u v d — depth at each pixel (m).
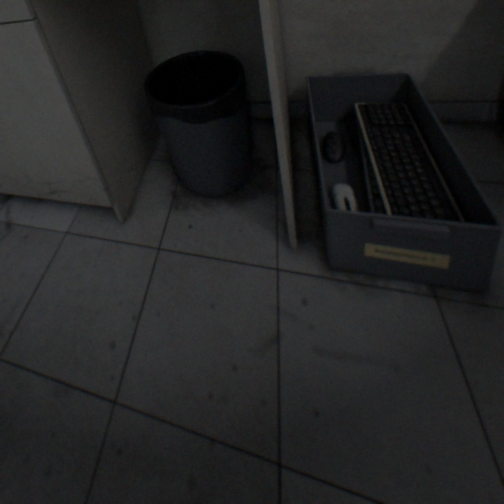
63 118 0.834
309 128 1.156
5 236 1.058
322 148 1.062
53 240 1.004
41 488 0.578
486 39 0.924
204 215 0.959
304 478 0.523
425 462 0.509
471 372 0.578
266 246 0.844
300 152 1.075
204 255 0.861
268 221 0.899
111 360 0.713
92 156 0.880
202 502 0.525
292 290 0.747
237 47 1.165
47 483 0.581
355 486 0.505
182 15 1.173
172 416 0.617
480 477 0.487
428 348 0.616
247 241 0.866
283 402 0.599
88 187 0.937
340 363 0.626
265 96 1.221
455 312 0.651
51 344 0.766
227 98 0.851
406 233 0.635
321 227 0.853
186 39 1.213
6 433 0.650
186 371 0.668
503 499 0.468
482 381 0.566
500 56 0.932
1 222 1.112
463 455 0.507
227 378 0.645
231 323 0.720
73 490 0.567
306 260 0.794
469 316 0.641
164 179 1.109
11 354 0.767
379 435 0.542
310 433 0.561
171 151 0.992
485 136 0.969
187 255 0.871
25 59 0.779
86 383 0.689
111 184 0.951
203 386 0.643
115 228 0.991
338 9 1.006
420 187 0.768
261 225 0.894
